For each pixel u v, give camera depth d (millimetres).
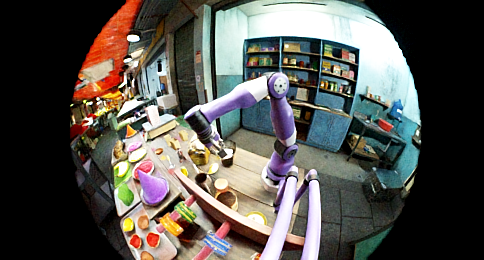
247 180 476
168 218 155
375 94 945
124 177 355
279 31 1445
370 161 1200
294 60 1479
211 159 602
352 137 1426
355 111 1351
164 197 260
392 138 653
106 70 1102
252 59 1924
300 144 1949
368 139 1322
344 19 629
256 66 1884
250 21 1551
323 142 1677
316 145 1816
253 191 422
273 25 1420
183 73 1691
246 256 183
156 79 3627
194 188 194
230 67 1676
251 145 1959
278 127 286
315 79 1586
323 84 1408
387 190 378
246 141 2076
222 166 556
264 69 2002
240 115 2437
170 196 287
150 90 3540
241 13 1323
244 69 1990
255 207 353
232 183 460
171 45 1414
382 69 626
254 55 1944
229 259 171
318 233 64
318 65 1425
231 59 1627
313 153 1682
